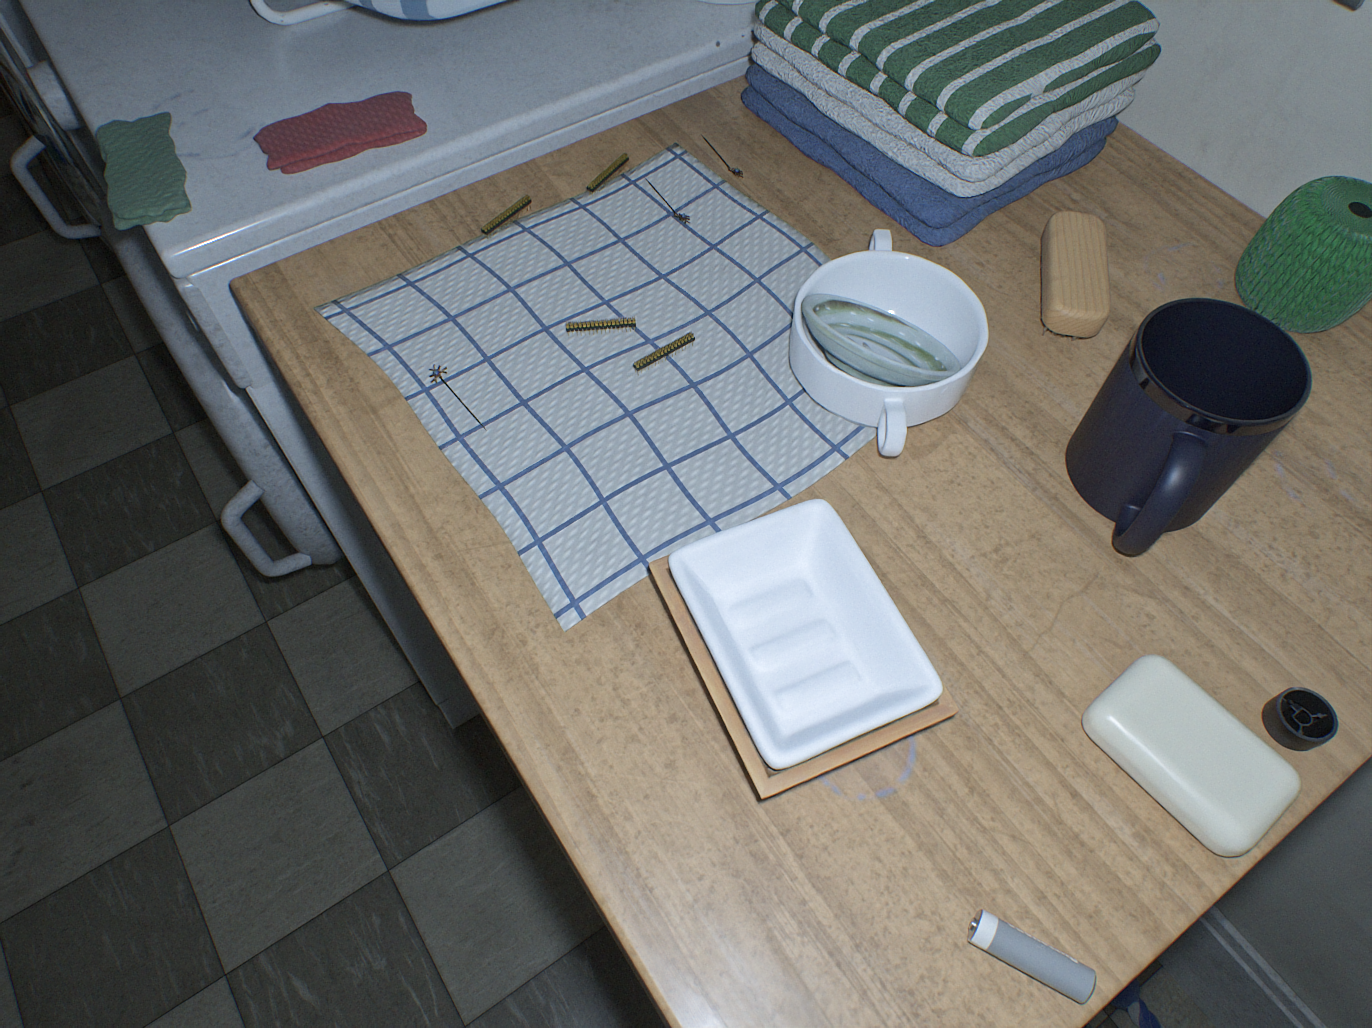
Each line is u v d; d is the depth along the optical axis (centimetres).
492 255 60.2
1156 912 39.2
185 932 121.4
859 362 48.2
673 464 51.4
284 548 153.1
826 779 42.1
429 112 66.9
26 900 123.3
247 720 137.1
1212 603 47.3
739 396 54.1
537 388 54.2
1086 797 41.8
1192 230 62.6
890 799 41.6
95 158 118.0
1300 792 42.1
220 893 124.1
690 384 54.6
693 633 42.0
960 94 53.4
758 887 39.5
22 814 129.3
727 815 41.2
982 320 51.3
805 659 42.8
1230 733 40.8
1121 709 41.3
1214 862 40.4
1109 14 58.3
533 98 68.0
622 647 45.5
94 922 122.0
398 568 48.0
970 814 41.3
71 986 117.9
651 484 50.6
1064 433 53.1
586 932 122.1
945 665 45.2
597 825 40.9
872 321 55.2
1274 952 102.3
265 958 119.9
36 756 133.8
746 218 62.4
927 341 54.2
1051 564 48.4
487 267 59.6
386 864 126.4
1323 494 51.0
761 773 38.6
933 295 54.5
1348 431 53.4
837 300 54.3
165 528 154.8
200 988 117.9
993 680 44.8
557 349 55.9
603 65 70.4
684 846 40.4
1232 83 61.4
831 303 54.0
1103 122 64.1
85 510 156.5
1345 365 56.2
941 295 54.1
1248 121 61.7
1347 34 54.5
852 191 64.4
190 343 87.9
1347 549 49.1
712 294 58.6
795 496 50.5
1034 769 42.5
